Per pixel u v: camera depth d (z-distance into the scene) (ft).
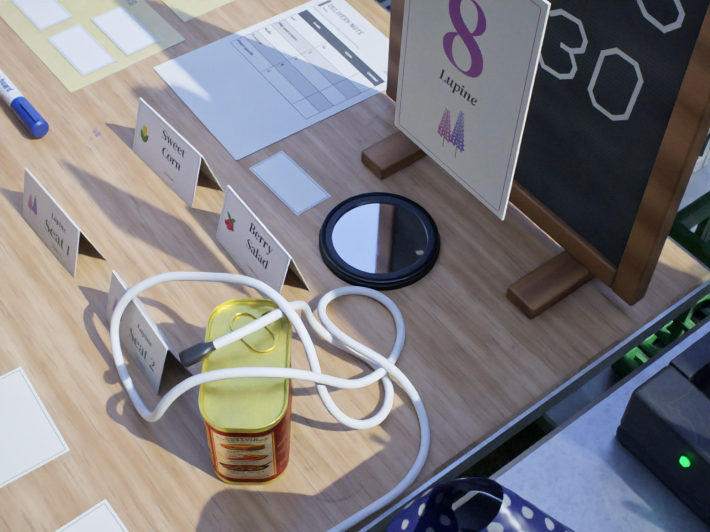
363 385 2.429
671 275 2.768
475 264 2.780
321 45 3.325
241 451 2.232
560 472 1.959
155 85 3.199
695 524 1.899
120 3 3.443
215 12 3.426
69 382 2.527
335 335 2.538
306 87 3.200
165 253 2.784
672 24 2.099
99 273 2.738
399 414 2.487
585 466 1.968
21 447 2.412
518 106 1.783
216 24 3.388
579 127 2.490
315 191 2.931
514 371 2.570
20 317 2.645
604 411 2.044
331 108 3.143
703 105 2.115
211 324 2.318
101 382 2.528
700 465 1.820
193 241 2.812
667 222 2.405
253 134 3.067
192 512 2.321
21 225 2.836
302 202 2.905
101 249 2.789
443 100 1.959
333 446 2.431
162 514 2.316
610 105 2.365
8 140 3.039
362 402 2.506
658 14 2.118
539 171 2.706
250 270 2.721
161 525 2.300
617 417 2.036
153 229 2.836
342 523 2.288
